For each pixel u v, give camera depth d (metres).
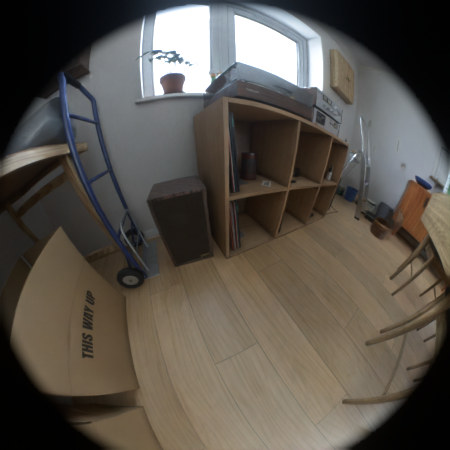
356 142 1.101
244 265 0.718
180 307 0.540
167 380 0.301
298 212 1.000
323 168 0.651
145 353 0.368
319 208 1.112
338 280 0.597
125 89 0.263
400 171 0.660
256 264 0.720
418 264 0.510
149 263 0.719
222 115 0.290
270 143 0.576
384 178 0.944
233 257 0.762
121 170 0.541
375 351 0.252
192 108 0.496
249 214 1.052
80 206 0.498
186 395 0.266
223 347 0.417
